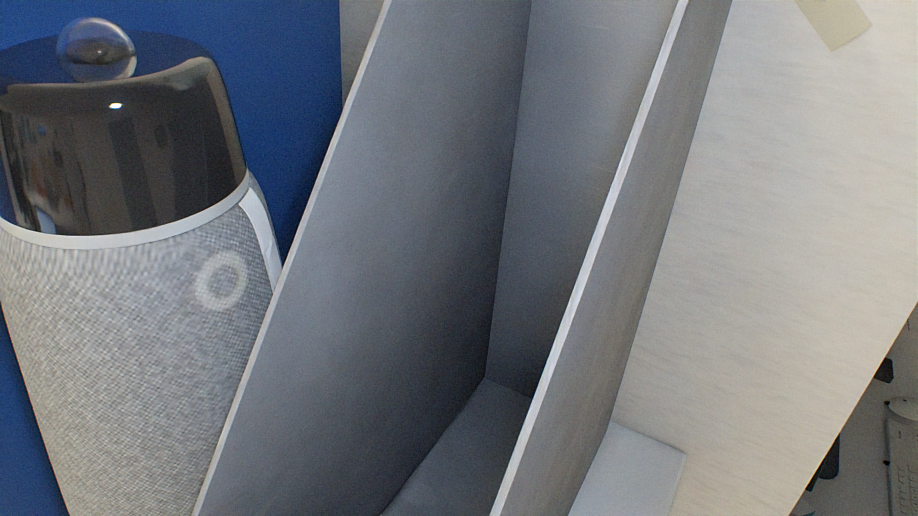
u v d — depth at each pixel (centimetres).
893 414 151.7
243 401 20.1
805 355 33.6
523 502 19.4
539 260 37.2
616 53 29.4
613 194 16.8
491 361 43.2
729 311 34.6
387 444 32.2
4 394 25.8
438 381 36.0
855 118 27.3
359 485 30.7
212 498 20.3
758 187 30.8
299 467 24.8
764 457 37.9
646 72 29.2
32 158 16.5
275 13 32.5
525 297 39.1
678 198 33.1
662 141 20.9
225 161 19.7
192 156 18.4
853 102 27.1
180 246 18.8
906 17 24.8
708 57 25.0
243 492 21.8
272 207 37.3
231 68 31.1
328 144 40.2
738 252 32.8
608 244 17.8
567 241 35.6
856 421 148.9
